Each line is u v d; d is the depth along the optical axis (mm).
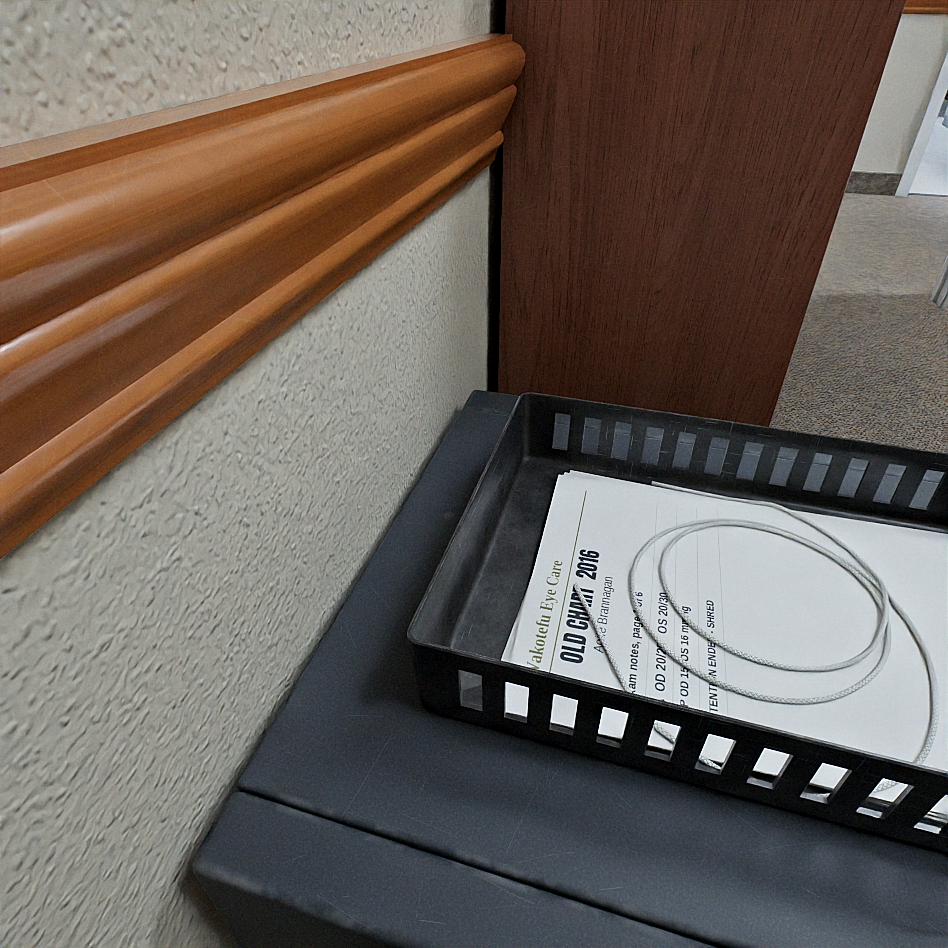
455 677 329
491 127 552
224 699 336
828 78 507
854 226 3092
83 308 184
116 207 179
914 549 449
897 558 442
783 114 529
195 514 288
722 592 418
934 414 1756
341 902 287
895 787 317
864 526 468
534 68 561
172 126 208
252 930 330
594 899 288
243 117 240
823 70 505
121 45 210
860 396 1834
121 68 212
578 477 518
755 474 494
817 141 533
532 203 627
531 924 280
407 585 437
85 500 228
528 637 390
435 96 381
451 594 386
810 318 2256
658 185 586
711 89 533
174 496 272
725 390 681
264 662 370
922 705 352
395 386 491
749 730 285
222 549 312
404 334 490
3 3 173
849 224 3117
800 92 517
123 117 216
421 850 306
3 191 160
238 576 329
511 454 497
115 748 264
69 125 198
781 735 281
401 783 329
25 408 176
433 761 338
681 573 431
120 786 271
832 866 298
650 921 283
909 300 2379
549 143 592
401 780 330
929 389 1863
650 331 667
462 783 329
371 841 307
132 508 250
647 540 457
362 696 369
